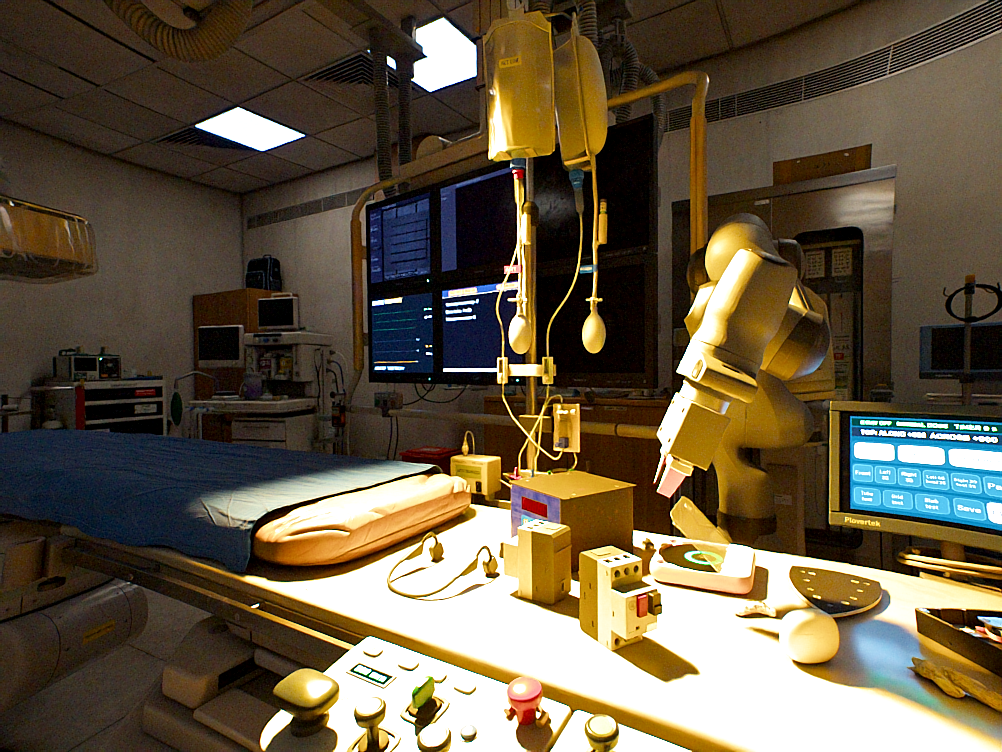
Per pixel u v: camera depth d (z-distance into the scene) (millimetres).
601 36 2504
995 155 2570
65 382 4084
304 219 5101
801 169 2530
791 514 1883
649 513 2910
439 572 789
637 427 1395
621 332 1532
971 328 2072
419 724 450
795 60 2940
